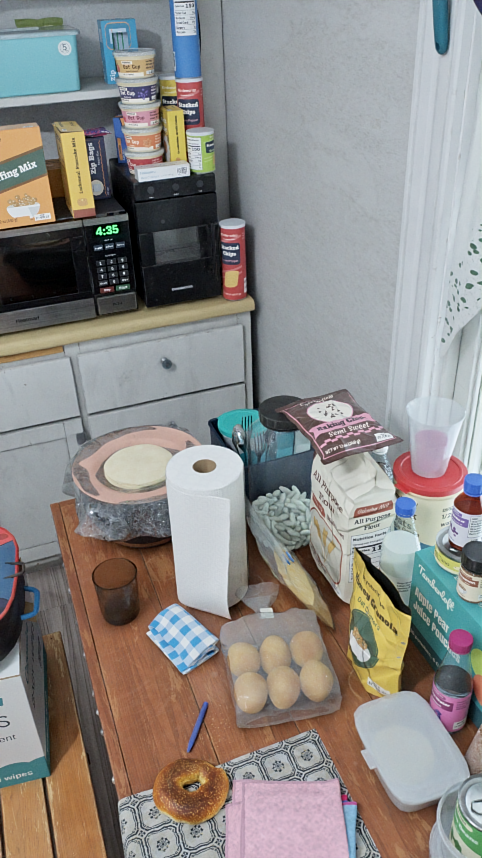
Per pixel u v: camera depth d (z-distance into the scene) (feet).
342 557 4.236
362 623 3.787
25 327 6.794
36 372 6.969
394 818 3.318
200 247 6.994
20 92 6.702
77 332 6.858
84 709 6.934
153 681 3.997
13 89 6.669
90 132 6.647
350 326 5.698
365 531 4.116
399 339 4.898
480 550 3.457
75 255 6.617
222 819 3.341
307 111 5.599
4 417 7.089
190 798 3.329
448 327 4.394
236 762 3.575
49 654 5.511
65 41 6.601
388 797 3.401
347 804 3.331
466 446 4.871
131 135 6.525
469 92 3.816
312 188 5.807
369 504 4.011
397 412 5.152
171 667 4.072
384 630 3.623
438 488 4.022
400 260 4.655
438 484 4.053
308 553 4.803
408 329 4.779
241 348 7.614
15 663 4.219
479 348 4.499
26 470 7.487
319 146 5.536
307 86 5.509
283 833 3.201
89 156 6.765
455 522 3.624
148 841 3.268
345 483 4.065
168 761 3.596
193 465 4.114
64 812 4.481
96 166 6.833
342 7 4.795
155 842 3.265
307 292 6.347
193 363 7.508
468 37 3.682
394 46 4.338
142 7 7.513
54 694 5.207
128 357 7.221
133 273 6.889
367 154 4.898
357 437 3.992
